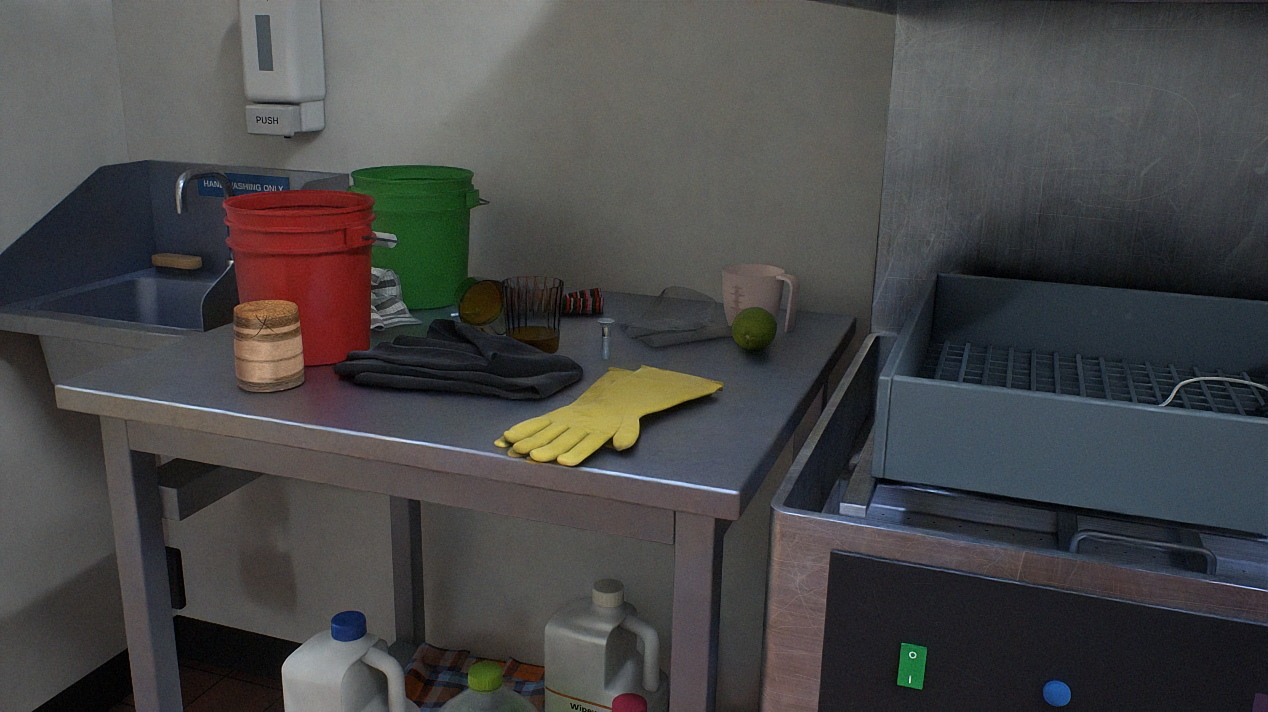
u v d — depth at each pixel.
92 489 2.068
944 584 0.941
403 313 1.568
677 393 1.206
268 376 1.223
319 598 2.182
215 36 1.926
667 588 1.907
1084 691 0.924
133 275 2.005
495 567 2.018
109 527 2.119
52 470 1.974
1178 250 1.418
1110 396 1.239
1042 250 1.474
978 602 0.935
